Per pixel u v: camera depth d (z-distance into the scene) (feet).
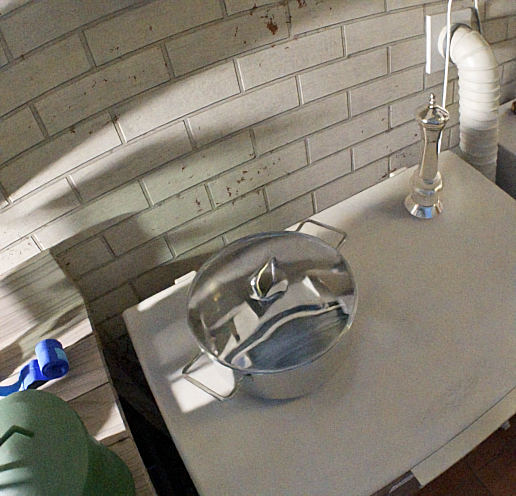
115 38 1.936
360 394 2.158
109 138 2.289
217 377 2.359
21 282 2.427
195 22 2.077
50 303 2.639
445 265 2.577
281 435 2.087
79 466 1.405
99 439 2.095
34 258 2.406
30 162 2.130
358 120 3.057
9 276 2.356
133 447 2.050
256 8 2.169
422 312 2.400
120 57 2.018
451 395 2.048
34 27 1.684
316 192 3.337
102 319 3.127
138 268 2.991
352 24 2.495
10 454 1.380
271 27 2.289
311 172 3.179
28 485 1.313
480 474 4.000
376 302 2.500
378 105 3.048
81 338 2.547
